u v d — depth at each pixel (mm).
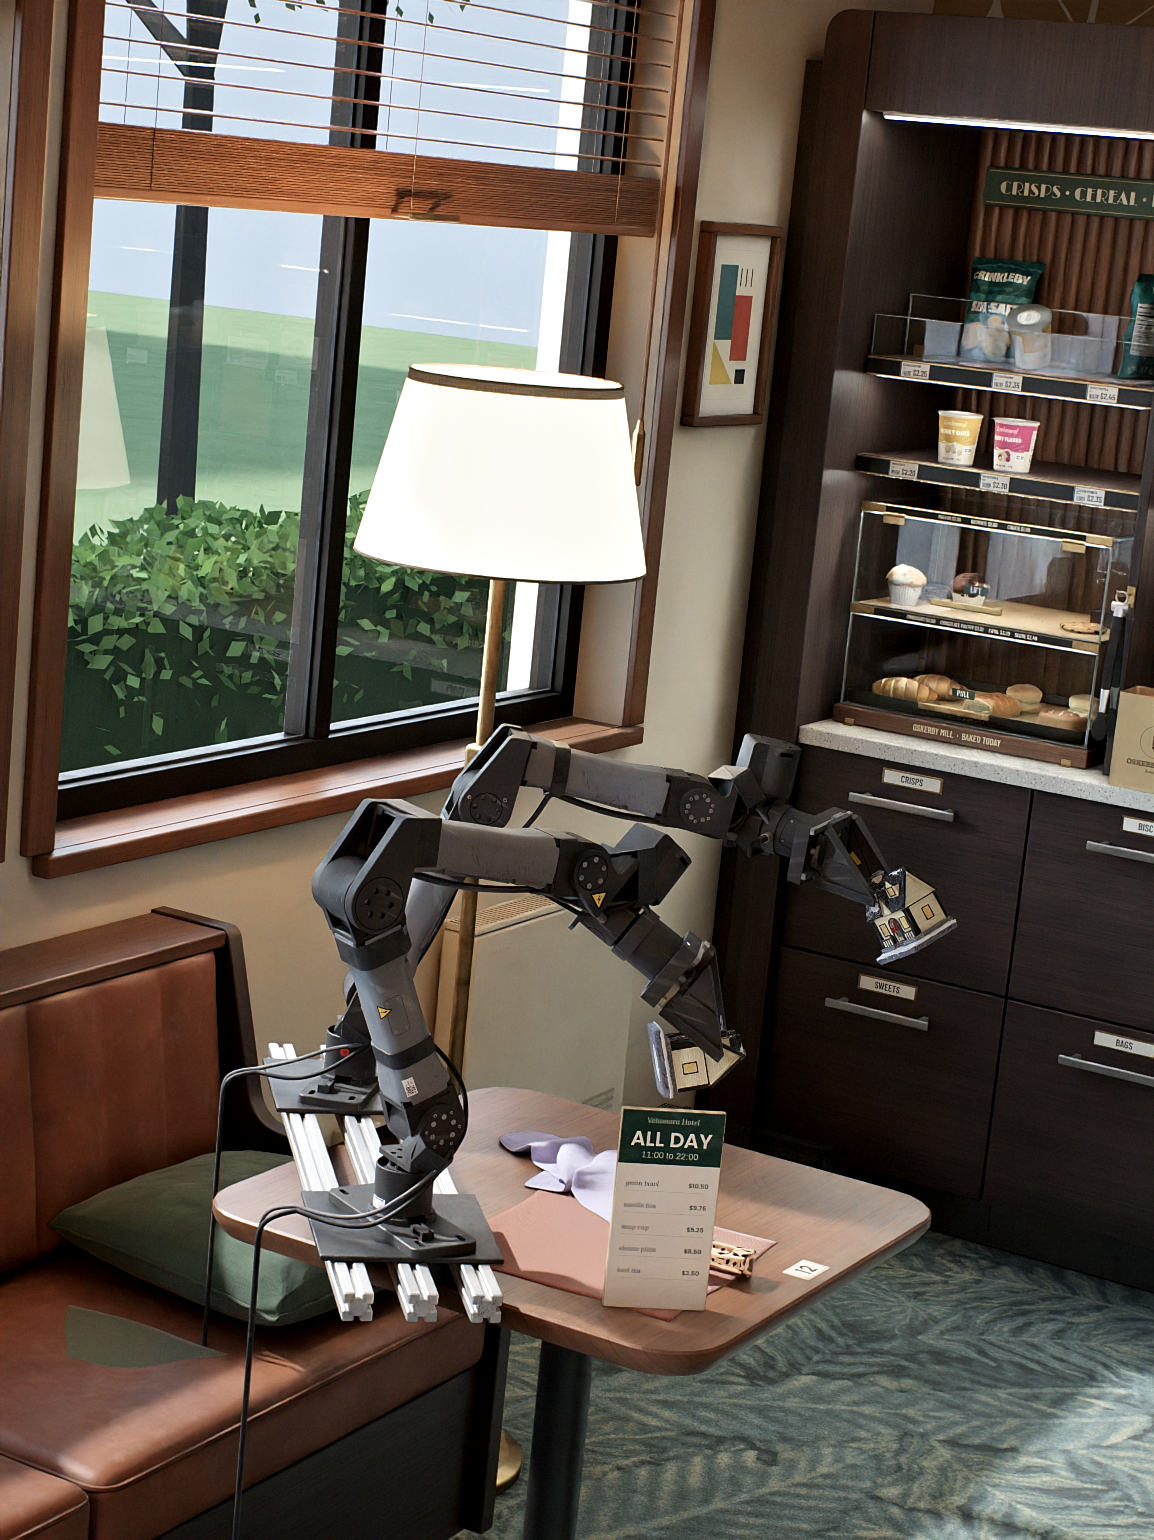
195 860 4069
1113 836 5075
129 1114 3758
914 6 5536
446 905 3395
